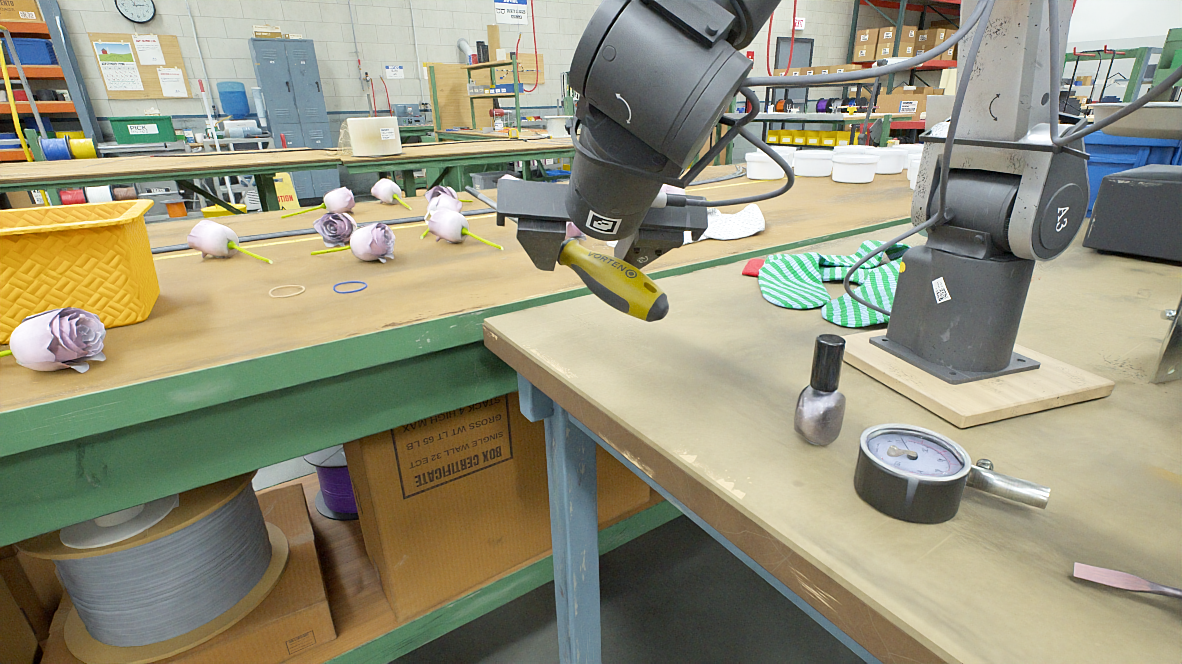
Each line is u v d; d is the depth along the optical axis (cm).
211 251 87.4
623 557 148.5
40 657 85.4
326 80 698.2
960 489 30.4
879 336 50.7
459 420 89.5
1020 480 30.5
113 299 60.2
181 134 625.7
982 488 31.2
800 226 103.0
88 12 568.9
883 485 31.1
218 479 58.3
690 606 133.7
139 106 611.3
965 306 42.7
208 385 51.7
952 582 27.2
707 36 24.8
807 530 30.7
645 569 144.5
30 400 46.4
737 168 186.3
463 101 566.1
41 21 509.6
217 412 56.3
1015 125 37.3
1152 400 42.8
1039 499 29.7
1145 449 37.0
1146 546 29.1
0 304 55.9
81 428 47.5
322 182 686.4
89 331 51.9
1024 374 44.2
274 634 86.5
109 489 53.3
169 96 621.1
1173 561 28.2
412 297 69.3
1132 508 31.8
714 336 56.0
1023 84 36.1
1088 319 58.2
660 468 38.9
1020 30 35.0
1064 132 35.8
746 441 38.8
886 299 63.4
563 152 327.1
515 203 38.7
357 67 712.1
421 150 312.5
